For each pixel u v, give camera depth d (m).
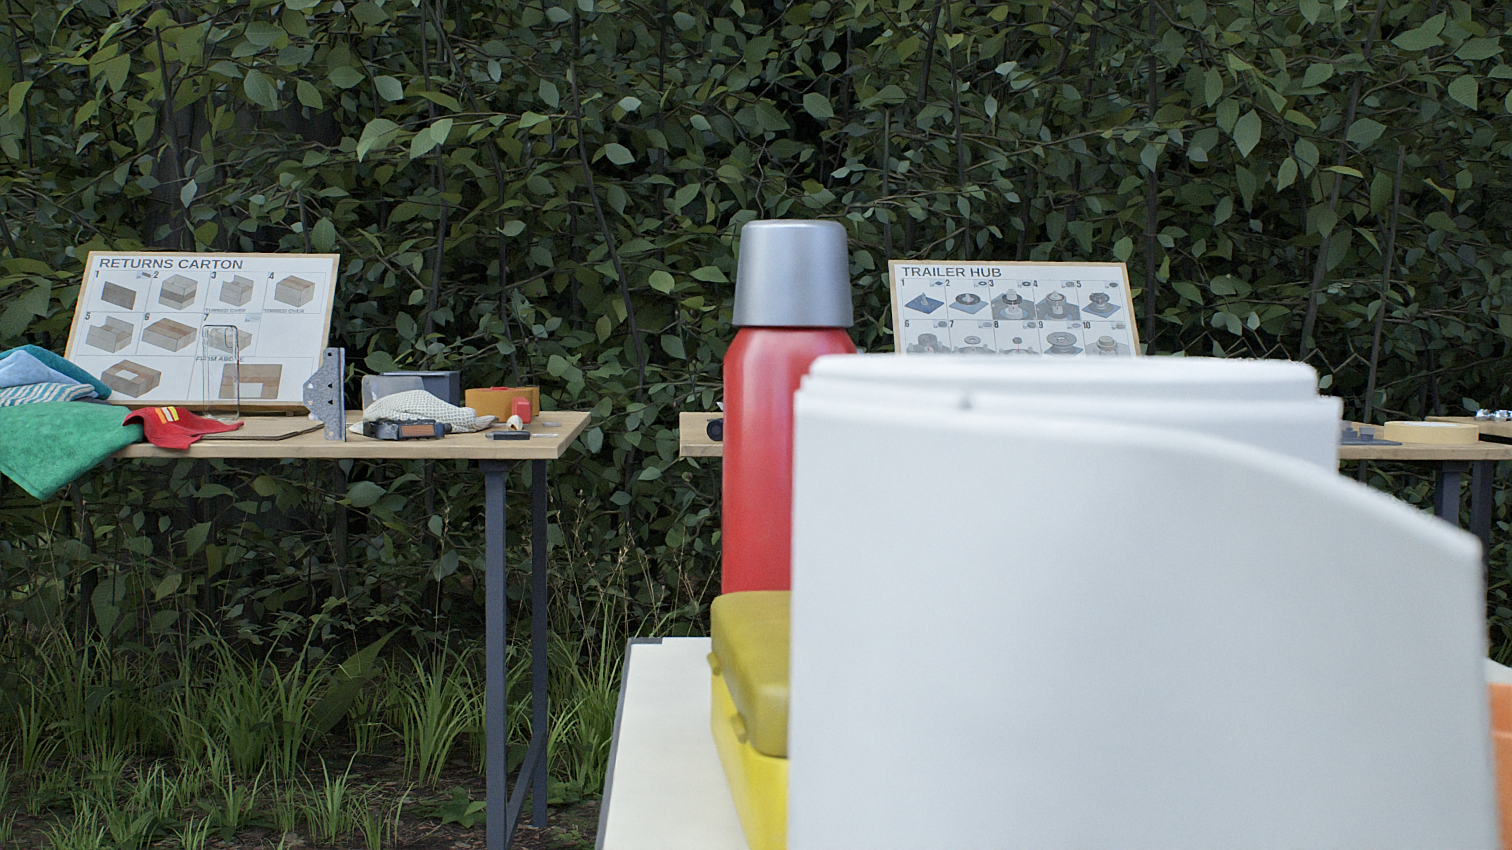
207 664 3.215
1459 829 0.222
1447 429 2.054
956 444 0.267
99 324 2.458
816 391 0.304
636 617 3.160
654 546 4.149
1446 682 0.211
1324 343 3.610
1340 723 0.236
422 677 2.930
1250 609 0.243
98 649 2.986
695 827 0.641
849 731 0.288
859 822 0.286
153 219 3.882
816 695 0.300
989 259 3.787
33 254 3.337
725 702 0.695
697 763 0.733
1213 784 0.256
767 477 0.891
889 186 3.539
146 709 2.869
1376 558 0.215
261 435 1.932
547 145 3.092
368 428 1.952
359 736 3.010
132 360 2.428
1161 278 3.163
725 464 0.920
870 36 6.200
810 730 0.303
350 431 2.106
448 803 2.663
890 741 0.279
